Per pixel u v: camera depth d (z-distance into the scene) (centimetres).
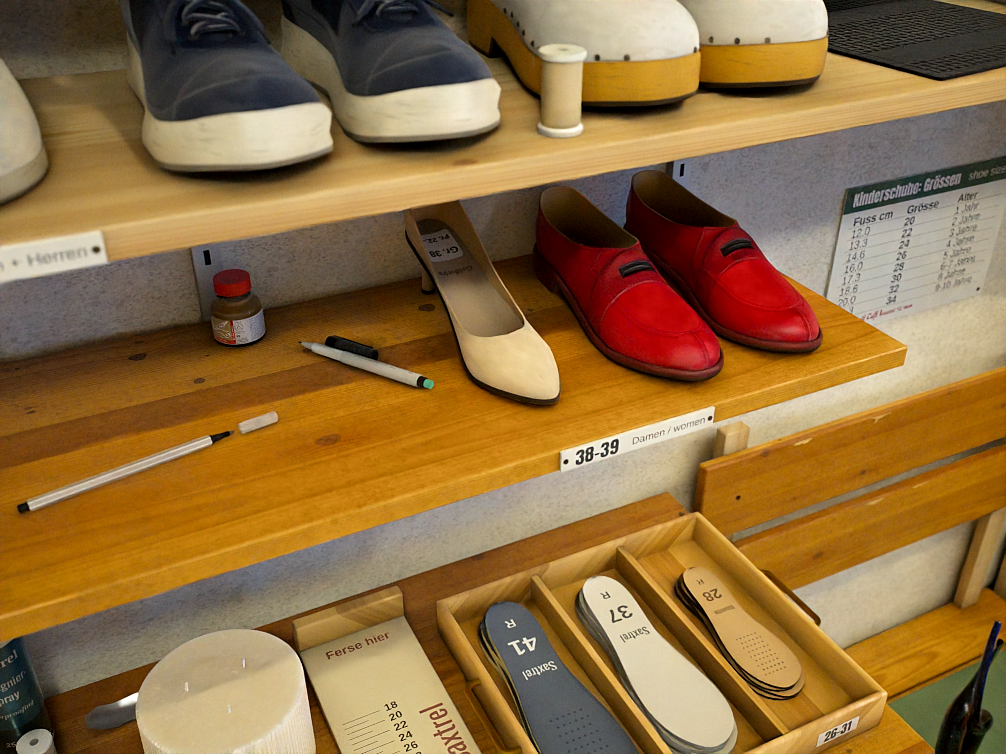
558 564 113.3
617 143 64.0
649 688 100.1
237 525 67.1
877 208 127.1
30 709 93.9
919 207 130.6
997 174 134.6
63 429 76.7
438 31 64.0
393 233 98.0
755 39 69.6
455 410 79.1
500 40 78.5
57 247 51.1
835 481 141.4
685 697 99.4
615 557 117.3
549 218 100.5
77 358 85.8
